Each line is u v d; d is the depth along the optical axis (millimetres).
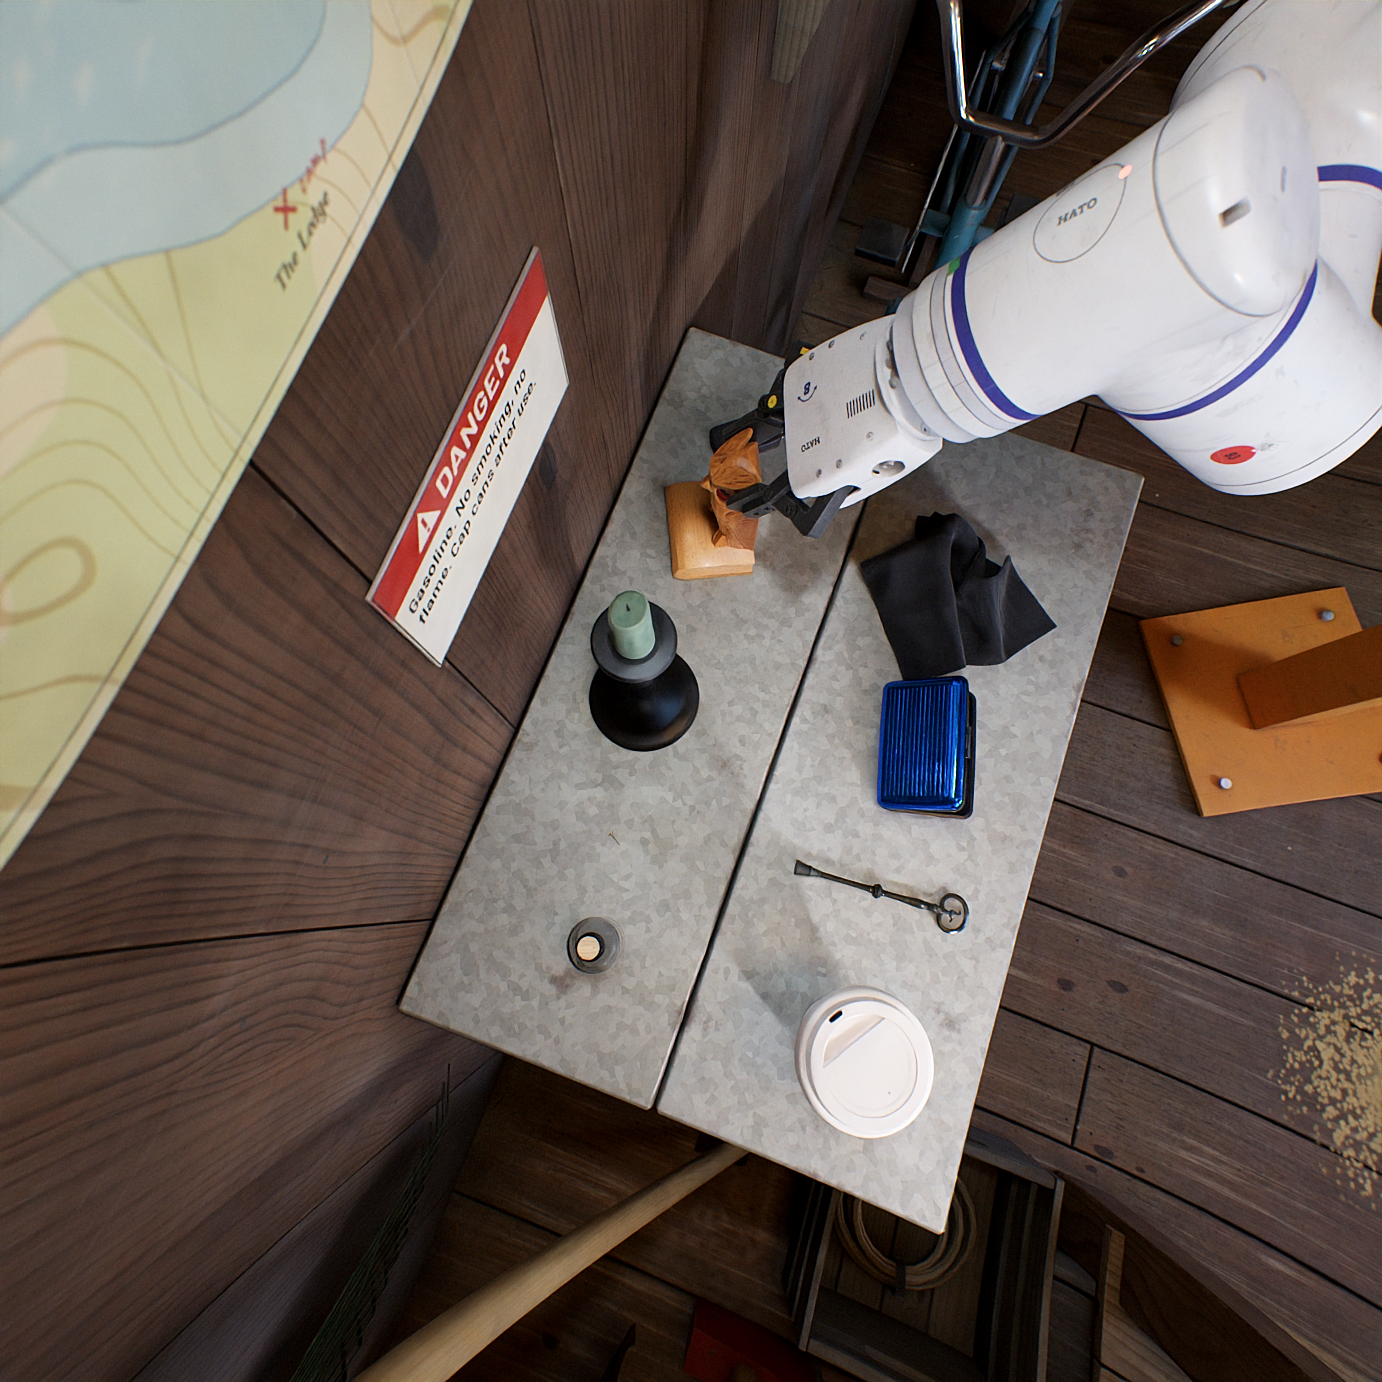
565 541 710
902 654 780
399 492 410
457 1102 1182
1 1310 381
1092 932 1571
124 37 223
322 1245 782
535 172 435
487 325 439
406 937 677
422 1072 906
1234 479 548
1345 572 1737
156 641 289
